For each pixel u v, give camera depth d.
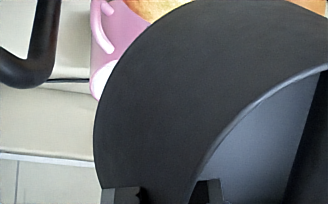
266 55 0.222
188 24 0.272
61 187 0.721
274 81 0.206
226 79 0.221
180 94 0.235
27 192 0.704
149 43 0.280
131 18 0.665
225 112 0.209
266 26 0.244
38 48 0.506
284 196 0.247
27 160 0.730
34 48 0.507
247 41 0.237
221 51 0.238
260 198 0.340
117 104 0.275
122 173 0.258
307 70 0.205
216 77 0.226
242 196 0.336
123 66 0.287
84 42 0.736
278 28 0.241
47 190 0.713
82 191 0.725
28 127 0.747
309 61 0.209
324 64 0.206
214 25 0.260
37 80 0.488
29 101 0.772
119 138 0.265
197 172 0.206
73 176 0.734
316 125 0.233
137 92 0.262
